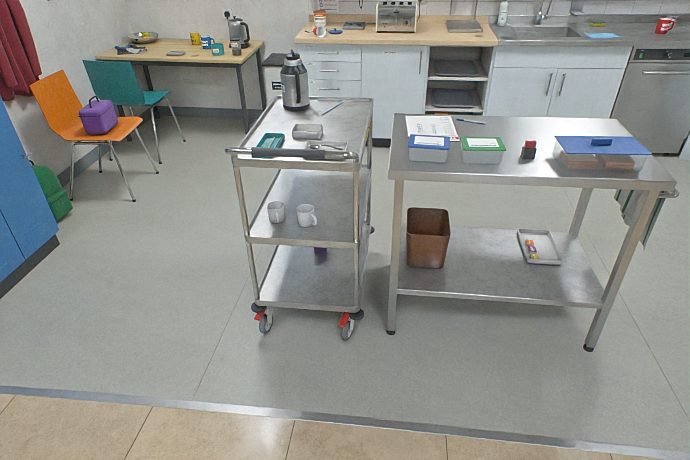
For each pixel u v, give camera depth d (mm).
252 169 3754
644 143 3785
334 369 2108
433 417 1906
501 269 2223
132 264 2757
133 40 4081
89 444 1835
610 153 1676
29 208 2642
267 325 2266
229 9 4114
